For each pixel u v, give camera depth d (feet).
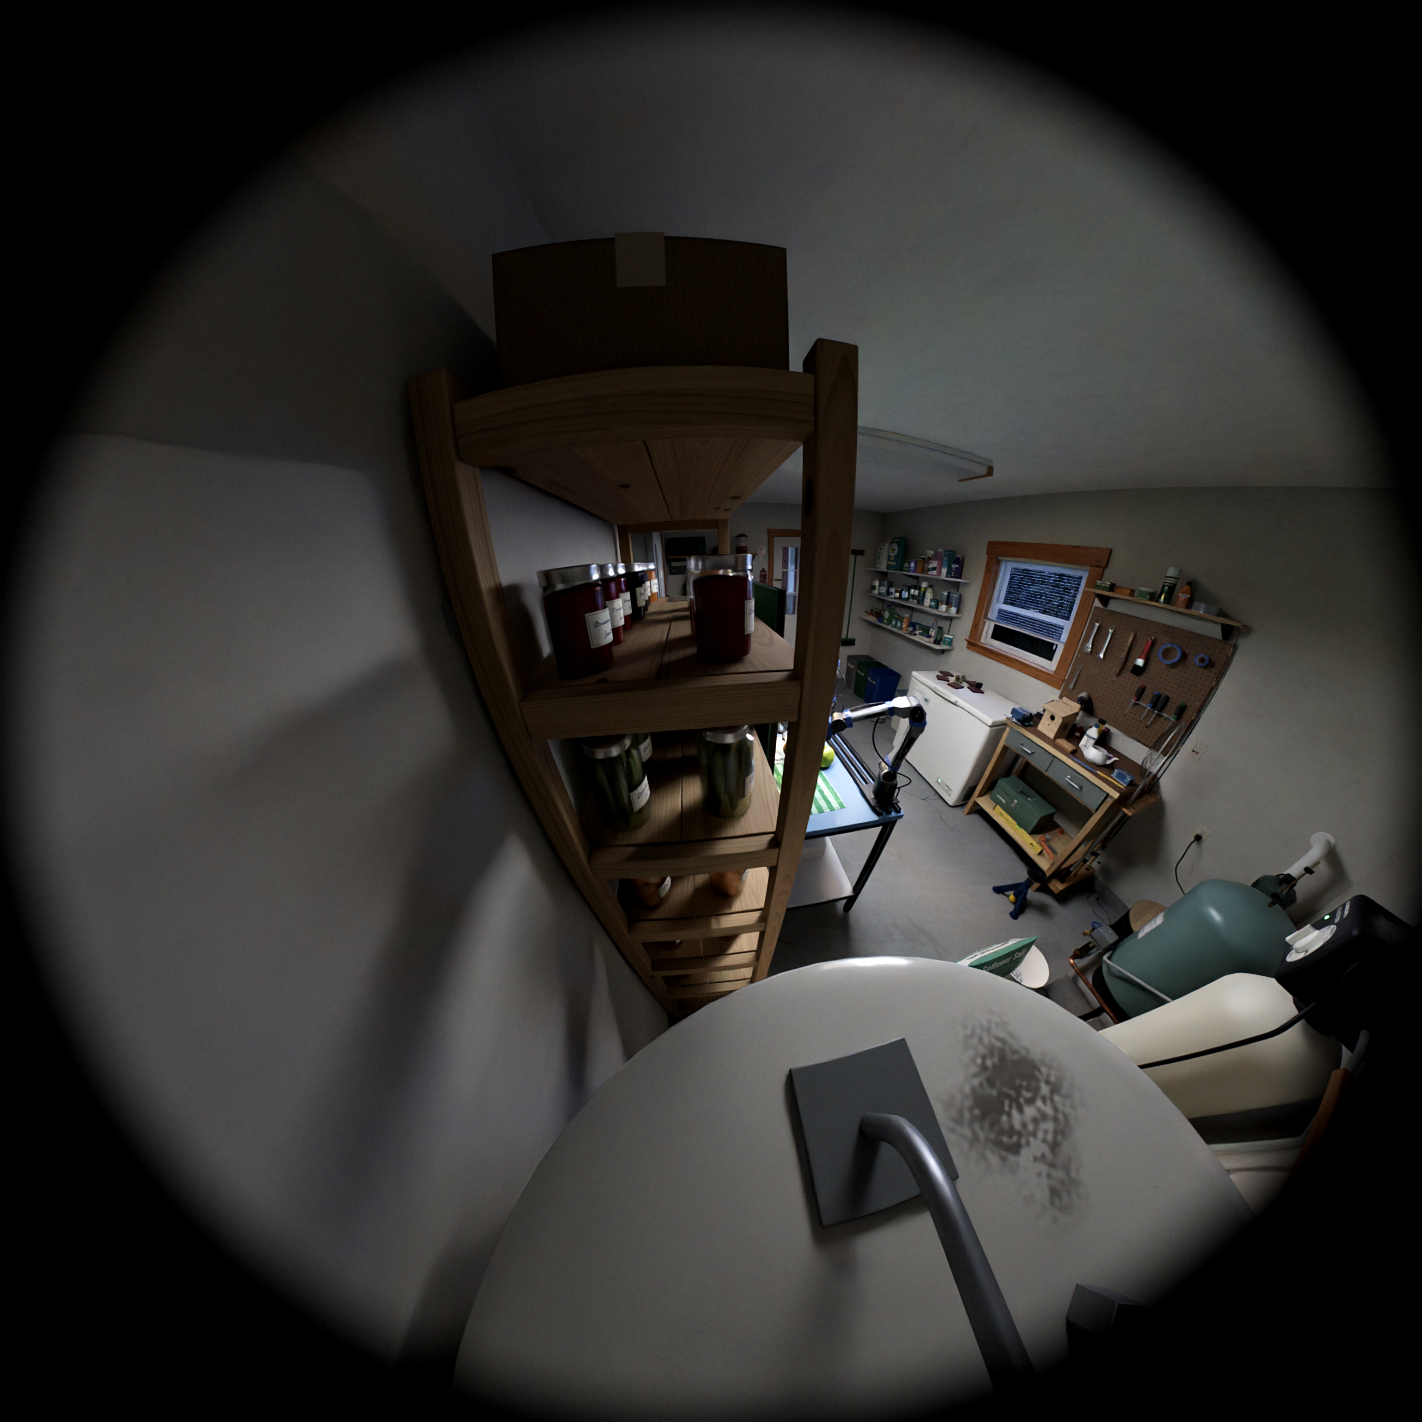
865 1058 0.513
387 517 0.511
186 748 0.168
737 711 1.036
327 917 0.335
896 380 2.306
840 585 0.842
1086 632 4.333
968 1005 0.575
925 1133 0.347
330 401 0.293
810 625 0.898
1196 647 2.412
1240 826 1.800
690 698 0.995
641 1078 0.519
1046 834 4.810
